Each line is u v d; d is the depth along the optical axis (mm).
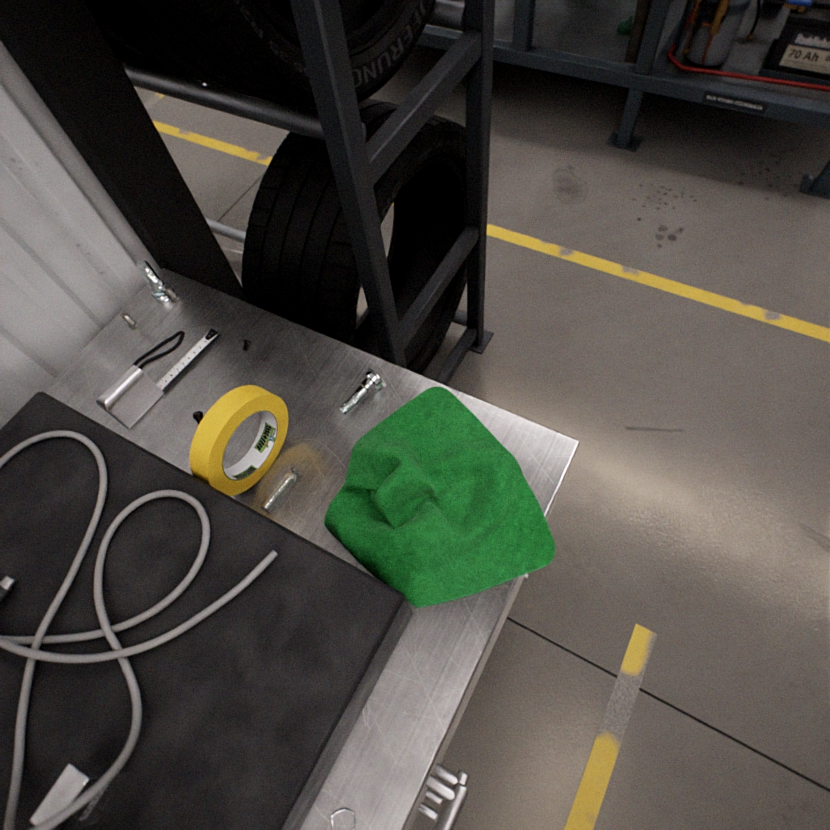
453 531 526
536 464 567
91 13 564
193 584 446
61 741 397
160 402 644
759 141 2019
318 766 390
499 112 2234
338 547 541
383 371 640
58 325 688
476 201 1192
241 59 597
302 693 400
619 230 1860
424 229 1536
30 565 465
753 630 1231
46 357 690
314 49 592
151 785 379
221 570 450
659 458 1449
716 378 1552
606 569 1322
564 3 2127
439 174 1388
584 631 1259
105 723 401
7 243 592
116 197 674
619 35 1988
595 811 1095
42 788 384
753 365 1563
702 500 1385
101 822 371
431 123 1025
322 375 644
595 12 2077
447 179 1388
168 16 562
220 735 391
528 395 1576
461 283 1510
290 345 670
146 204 708
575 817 1092
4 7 499
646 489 1411
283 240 989
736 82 1770
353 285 976
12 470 513
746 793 1090
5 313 625
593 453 1472
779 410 1488
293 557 450
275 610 431
